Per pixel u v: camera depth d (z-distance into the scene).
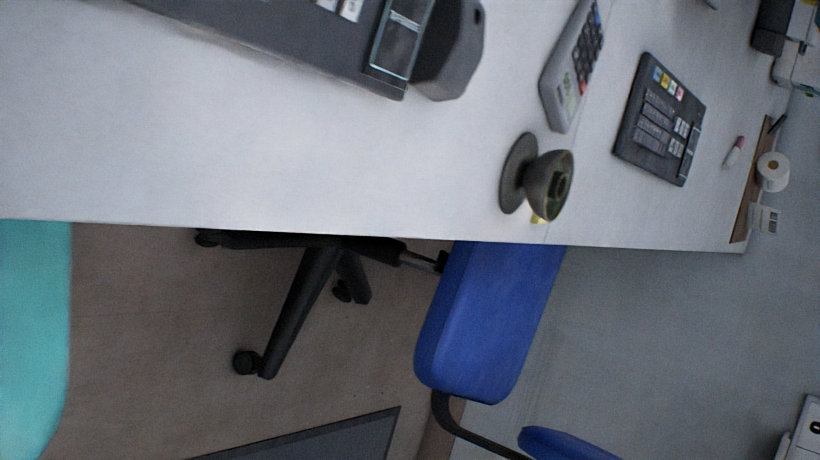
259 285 2.240
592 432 3.062
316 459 2.695
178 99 0.678
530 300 2.142
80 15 0.582
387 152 0.943
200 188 0.726
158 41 0.645
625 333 3.029
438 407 2.035
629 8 1.409
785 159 2.608
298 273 2.209
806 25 2.110
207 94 0.702
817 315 2.803
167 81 0.664
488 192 1.168
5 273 0.902
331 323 2.563
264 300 2.274
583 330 3.082
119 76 0.624
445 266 1.882
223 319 2.160
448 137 1.041
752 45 2.162
